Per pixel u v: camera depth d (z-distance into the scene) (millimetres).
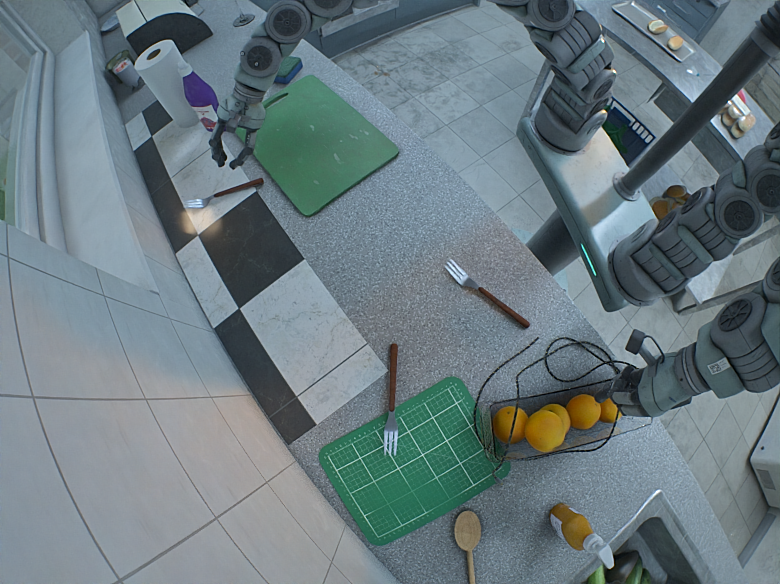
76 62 685
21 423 137
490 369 606
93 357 260
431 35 2082
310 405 592
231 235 679
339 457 565
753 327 203
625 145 1592
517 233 1608
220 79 815
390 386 585
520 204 1704
